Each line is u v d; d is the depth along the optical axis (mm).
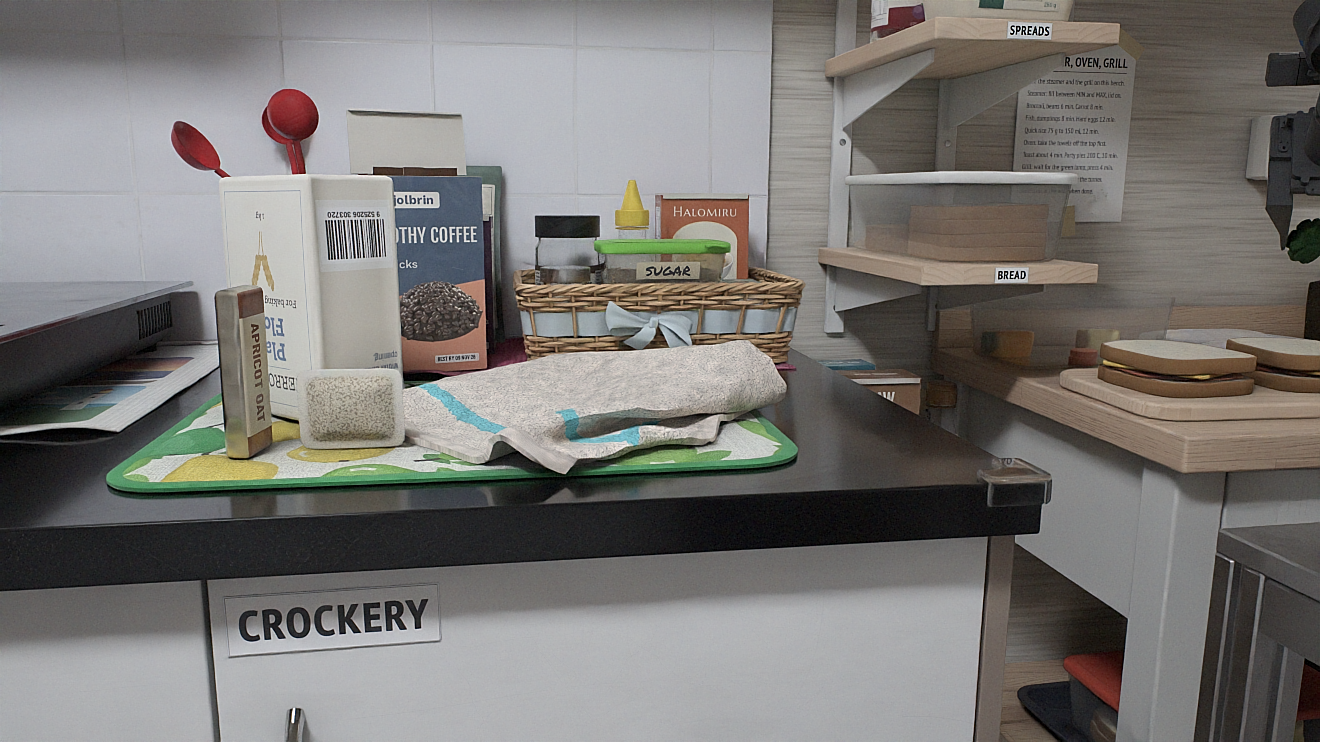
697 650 562
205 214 1007
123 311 849
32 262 989
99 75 967
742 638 566
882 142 1120
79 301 815
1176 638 796
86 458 592
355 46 1001
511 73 1031
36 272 991
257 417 574
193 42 976
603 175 1067
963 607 586
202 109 988
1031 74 942
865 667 583
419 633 532
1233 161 1197
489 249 944
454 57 1019
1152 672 805
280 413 667
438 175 854
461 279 861
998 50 884
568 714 556
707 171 1085
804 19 1079
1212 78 1172
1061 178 866
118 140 981
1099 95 1150
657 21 1046
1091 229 1183
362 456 579
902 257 961
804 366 920
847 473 570
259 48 987
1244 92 1183
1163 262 1207
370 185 654
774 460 583
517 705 550
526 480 552
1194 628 797
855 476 564
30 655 501
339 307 642
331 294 637
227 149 999
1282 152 927
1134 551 843
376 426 590
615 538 520
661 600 553
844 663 580
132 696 513
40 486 536
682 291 881
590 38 1038
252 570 491
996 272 866
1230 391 821
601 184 1068
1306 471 789
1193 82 1169
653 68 1054
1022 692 1124
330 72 1002
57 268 993
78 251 994
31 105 962
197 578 488
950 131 1121
